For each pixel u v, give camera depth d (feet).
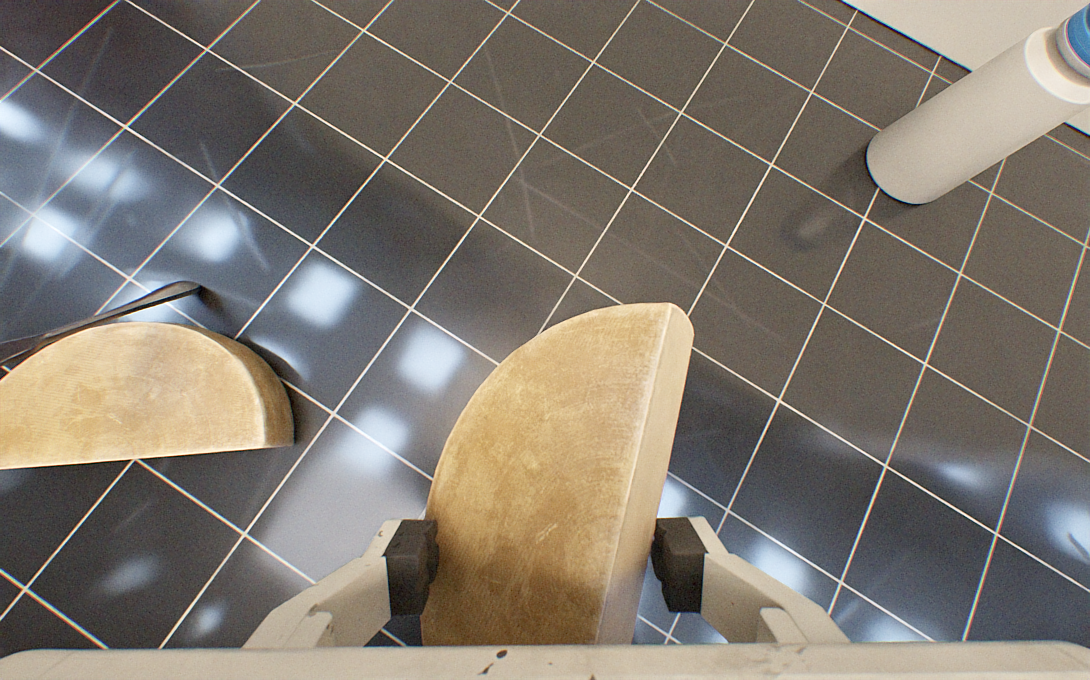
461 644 0.337
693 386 0.742
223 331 0.707
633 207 0.812
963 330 0.803
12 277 0.702
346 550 0.647
